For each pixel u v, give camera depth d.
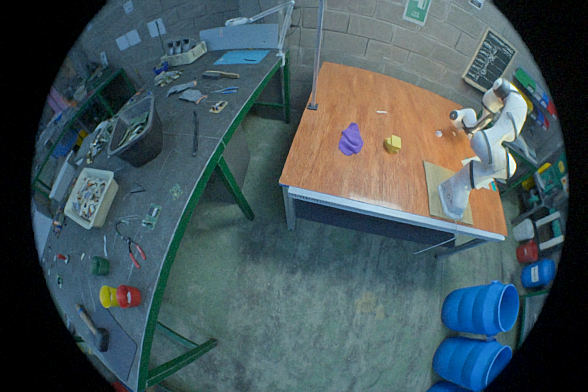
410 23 0.957
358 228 1.244
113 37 1.173
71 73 1.485
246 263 1.333
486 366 0.416
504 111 0.404
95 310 0.354
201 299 1.172
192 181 0.654
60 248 0.434
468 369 0.517
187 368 0.869
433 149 0.929
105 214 0.548
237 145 1.407
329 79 1.221
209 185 1.297
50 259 0.382
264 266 1.329
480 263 1.276
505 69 0.786
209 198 1.583
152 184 0.644
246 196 1.603
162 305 1.102
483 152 0.486
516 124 0.363
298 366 0.968
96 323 0.328
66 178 1.029
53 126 1.055
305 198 0.790
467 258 1.317
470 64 0.978
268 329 1.103
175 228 0.562
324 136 0.927
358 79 1.250
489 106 0.567
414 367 0.893
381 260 1.357
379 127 0.982
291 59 1.582
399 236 1.214
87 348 0.637
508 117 0.385
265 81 1.049
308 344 1.055
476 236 0.708
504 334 0.822
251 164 1.765
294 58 1.566
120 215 0.568
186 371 0.853
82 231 0.507
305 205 1.319
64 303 0.307
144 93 1.033
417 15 0.869
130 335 0.353
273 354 1.010
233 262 1.331
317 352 1.024
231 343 1.029
